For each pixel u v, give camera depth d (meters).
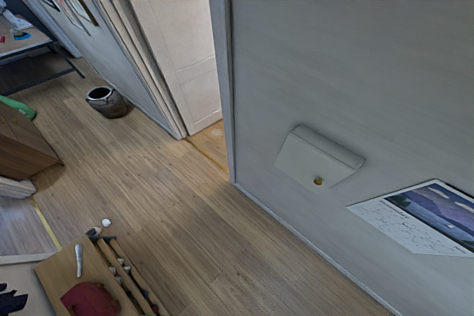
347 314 1.550
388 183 0.592
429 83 0.350
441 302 0.905
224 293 1.629
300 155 0.684
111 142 2.530
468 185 0.433
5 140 1.719
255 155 1.155
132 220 1.969
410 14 0.304
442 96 0.351
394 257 0.900
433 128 0.398
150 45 1.377
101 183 2.201
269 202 1.724
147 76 1.584
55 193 2.136
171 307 1.578
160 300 1.604
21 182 2.075
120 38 1.267
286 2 0.416
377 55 0.373
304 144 0.620
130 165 2.333
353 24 0.363
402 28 0.322
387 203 0.656
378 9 0.325
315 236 1.517
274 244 1.839
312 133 0.639
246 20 0.517
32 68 3.473
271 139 0.886
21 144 1.830
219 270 1.722
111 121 2.740
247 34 0.548
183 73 1.742
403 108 0.410
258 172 1.341
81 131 2.637
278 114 0.717
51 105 2.929
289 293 1.627
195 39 1.582
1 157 1.793
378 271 1.156
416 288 0.976
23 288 1.220
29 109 2.707
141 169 2.302
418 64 0.341
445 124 0.379
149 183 2.199
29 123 2.449
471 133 0.361
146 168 2.309
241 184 1.964
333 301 1.597
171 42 1.470
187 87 1.911
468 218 0.488
